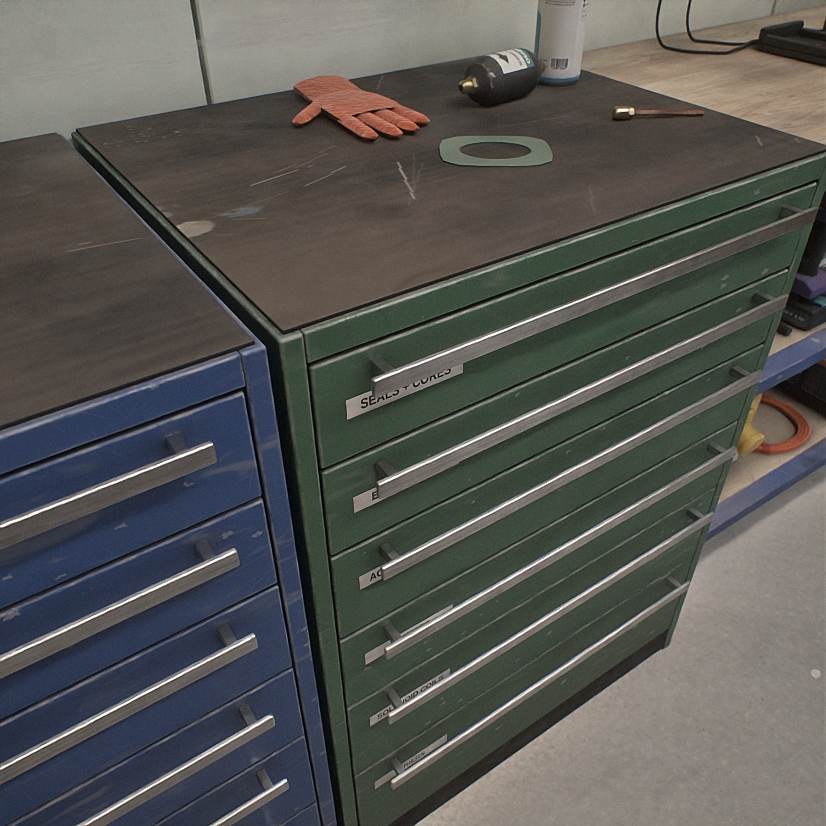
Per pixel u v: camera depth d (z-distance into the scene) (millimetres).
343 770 950
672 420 905
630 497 1017
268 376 562
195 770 716
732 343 956
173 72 949
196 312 576
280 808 908
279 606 709
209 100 1003
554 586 1024
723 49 1312
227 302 624
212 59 968
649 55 1280
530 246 663
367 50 1082
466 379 694
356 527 714
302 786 911
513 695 1137
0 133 876
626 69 1210
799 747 1289
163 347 538
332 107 932
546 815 1201
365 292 600
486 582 911
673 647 1443
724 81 1156
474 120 934
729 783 1241
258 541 647
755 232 793
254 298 592
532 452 821
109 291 601
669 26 1396
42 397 492
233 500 606
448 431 719
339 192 757
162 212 720
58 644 540
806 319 1369
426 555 752
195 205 732
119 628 607
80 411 489
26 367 519
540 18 1015
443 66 1133
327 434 628
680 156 837
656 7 1354
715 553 1626
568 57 1027
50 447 490
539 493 815
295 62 1032
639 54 1285
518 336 657
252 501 624
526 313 695
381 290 602
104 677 626
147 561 588
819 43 1288
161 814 774
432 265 635
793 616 1498
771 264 909
